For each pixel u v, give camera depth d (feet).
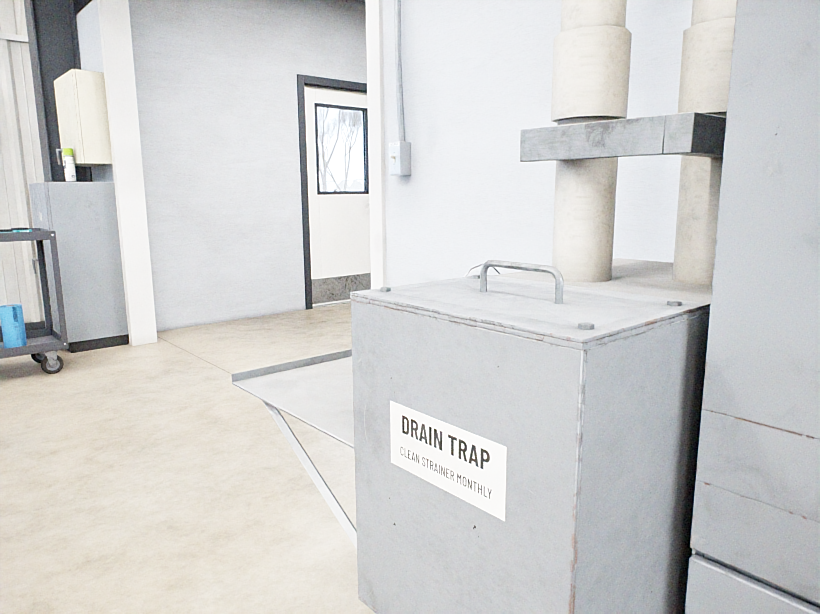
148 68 15.299
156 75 15.445
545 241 5.187
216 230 17.025
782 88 1.555
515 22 5.141
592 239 2.451
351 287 20.582
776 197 1.596
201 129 16.374
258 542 6.423
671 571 2.024
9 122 15.594
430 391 1.939
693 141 1.997
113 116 13.825
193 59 15.992
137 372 12.592
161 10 15.317
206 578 5.827
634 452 1.737
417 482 2.049
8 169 15.746
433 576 2.047
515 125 5.275
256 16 16.957
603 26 2.280
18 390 11.481
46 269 14.305
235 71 16.774
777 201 1.596
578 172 2.417
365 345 2.180
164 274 16.244
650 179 4.415
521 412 1.659
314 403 2.800
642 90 4.378
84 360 13.532
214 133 16.621
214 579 5.811
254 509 7.095
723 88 2.233
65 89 13.979
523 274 2.737
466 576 1.918
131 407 10.523
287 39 17.658
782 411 1.650
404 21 6.169
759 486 1.720
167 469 8.142
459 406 1.845
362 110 19.908
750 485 1.738
